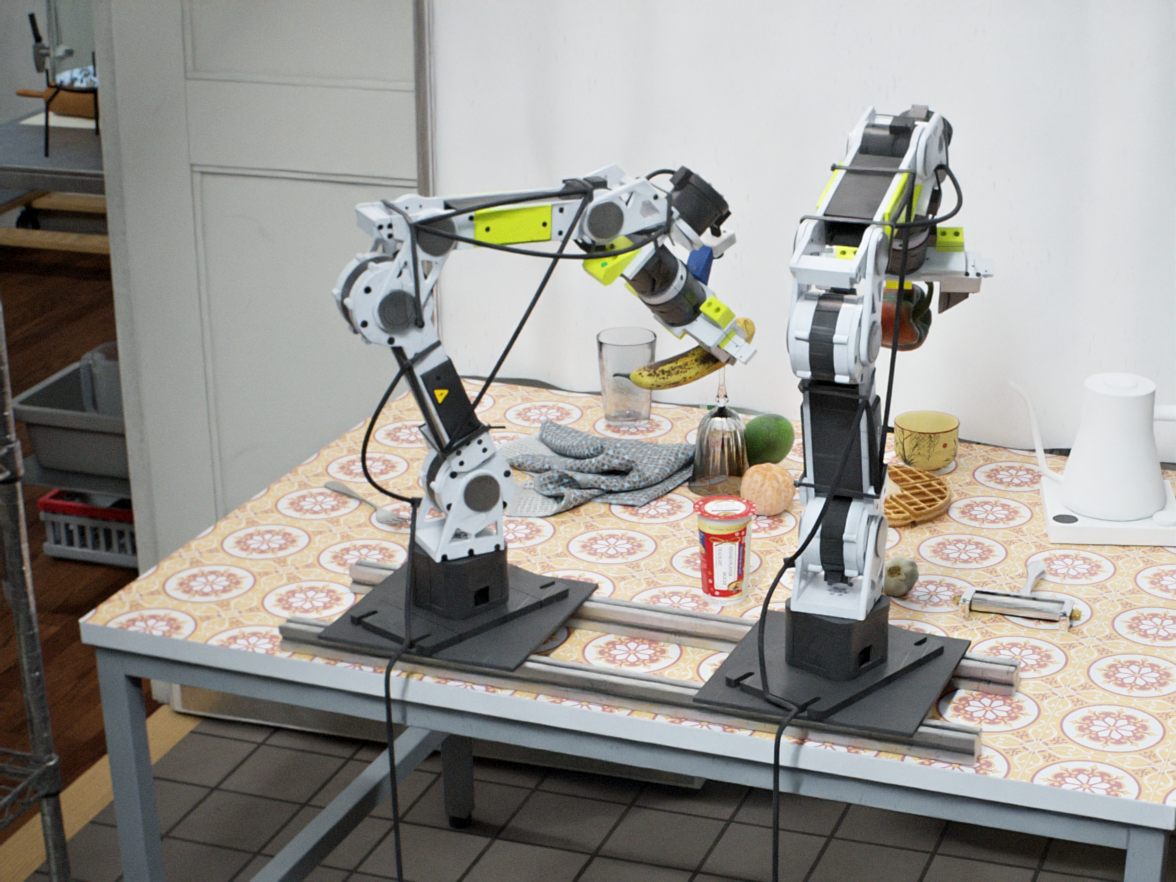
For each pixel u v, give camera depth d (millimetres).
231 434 3694
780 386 3244
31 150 3952
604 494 2981
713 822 3678
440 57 3199
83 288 6100
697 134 3146
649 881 3513
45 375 5471
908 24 3015
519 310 3338
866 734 2393
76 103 4141
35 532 4621
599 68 3151
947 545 2874
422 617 2533
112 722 2661
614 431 3194
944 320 3159
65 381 4340
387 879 3488
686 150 3155
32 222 6483
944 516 2957
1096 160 3020
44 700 2587
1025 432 3171
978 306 3124
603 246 2478
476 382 3359
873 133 2382
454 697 2497
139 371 3676
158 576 2721
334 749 3848
